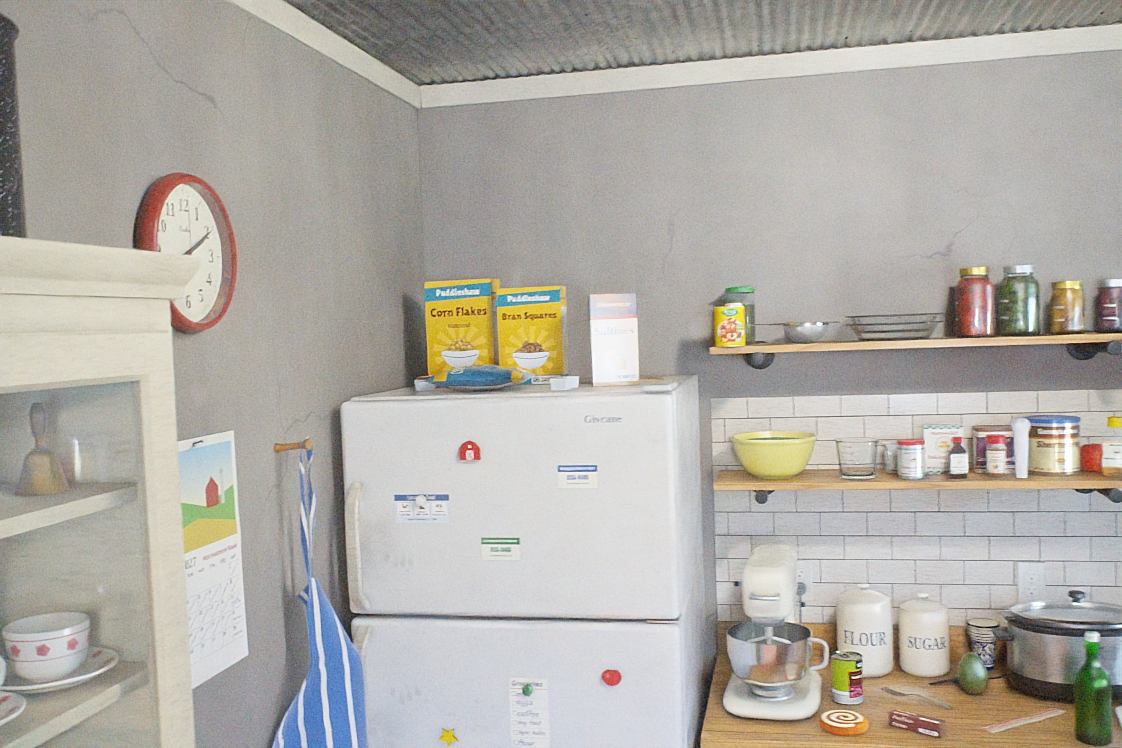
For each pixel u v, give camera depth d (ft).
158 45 5.975
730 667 9.441
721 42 9.069
